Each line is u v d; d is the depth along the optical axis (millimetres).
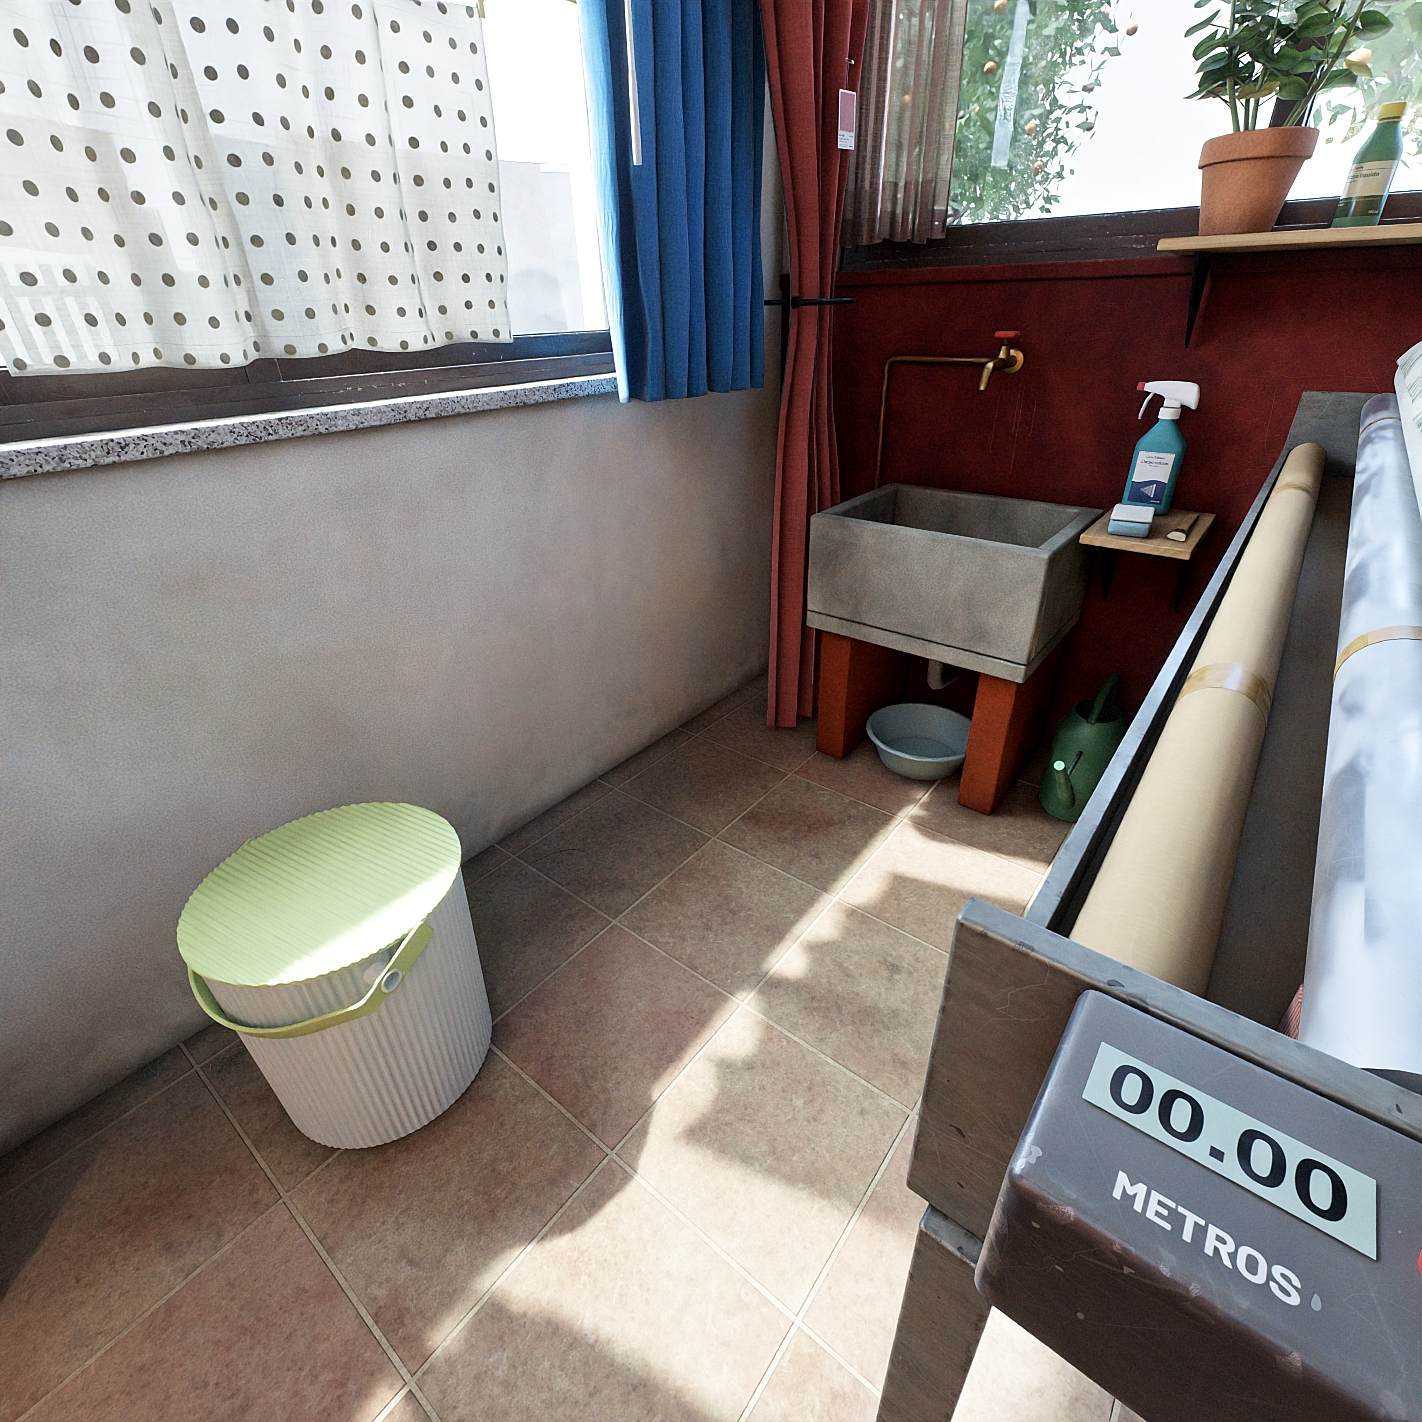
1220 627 578
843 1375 784
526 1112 1047
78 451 842
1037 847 1524
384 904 918
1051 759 1596
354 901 921
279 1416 765
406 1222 924
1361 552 502
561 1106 1055
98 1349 818
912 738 1900
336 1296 857
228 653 1052
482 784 1500
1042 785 1642
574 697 1639
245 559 1034
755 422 1870
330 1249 900
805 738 1921
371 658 1228
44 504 851
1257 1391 126
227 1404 774
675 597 1820
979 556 1352
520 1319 833
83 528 885
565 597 1531
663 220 1241
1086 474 1542
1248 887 390
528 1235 909
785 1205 932
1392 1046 168
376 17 945
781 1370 789
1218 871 337
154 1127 1040
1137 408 1439
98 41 736
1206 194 1133
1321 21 988
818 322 1538
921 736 1905
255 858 998
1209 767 397
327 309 1001
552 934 1342
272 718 1127
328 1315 841
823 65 1312
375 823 1063
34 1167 994
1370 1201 138
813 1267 872
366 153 956
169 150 800
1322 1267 129
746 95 1290
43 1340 826
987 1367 787
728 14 1199
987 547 1336
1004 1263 156
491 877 1480
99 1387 789
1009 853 1509
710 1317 831
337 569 1140
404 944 868
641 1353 804
